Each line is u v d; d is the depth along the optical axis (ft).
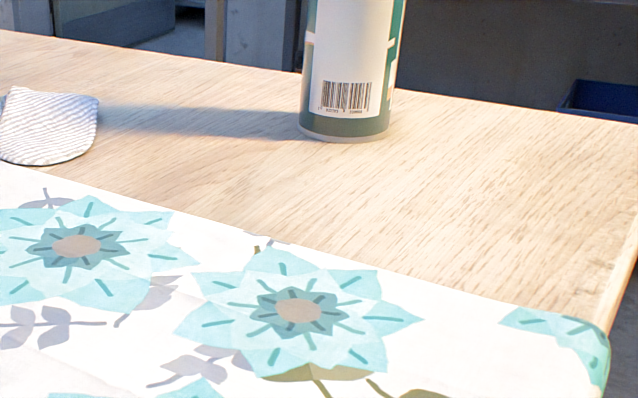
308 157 1.714
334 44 1.692
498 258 1.288
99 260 1.320
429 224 1.406
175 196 1.553
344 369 1.032
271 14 9.711
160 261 1.311
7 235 1.416
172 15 15.562
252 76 2.296
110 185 1.613
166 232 1.405
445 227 1.394
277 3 9.605
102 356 1.076
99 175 1.663
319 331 1.111
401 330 1.107
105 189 1.596
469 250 1.316
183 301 1.196
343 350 1.069
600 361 1.049
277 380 1.016
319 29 1.706
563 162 1.640
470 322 1.119
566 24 7.810
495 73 8.397
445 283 1.224
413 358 1.048
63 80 2.326
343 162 1.681
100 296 1.217
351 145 1.770
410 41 8.809
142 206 1.508
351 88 1.720
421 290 1.201
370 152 1.727
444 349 1.064
